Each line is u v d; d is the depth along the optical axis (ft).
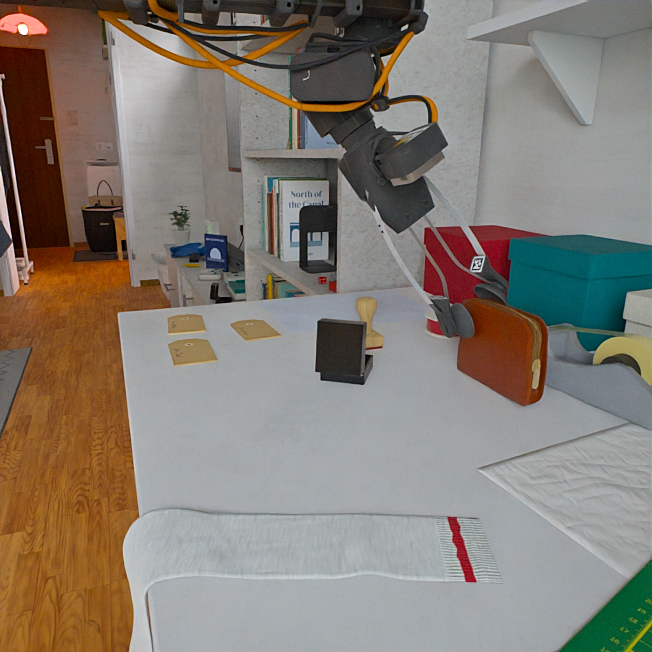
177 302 9.931
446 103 3.362
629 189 2.625
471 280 2.764
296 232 5.028
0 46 17.405
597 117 2.752
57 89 18.370
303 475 1.352
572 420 1.652
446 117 3.388
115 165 19.634
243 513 1.206
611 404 1.680
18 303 12.223
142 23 1.379
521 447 1.494
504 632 0.909
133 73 12.584
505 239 2.710
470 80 3.379
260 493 1.278
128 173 13.088
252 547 1.089
